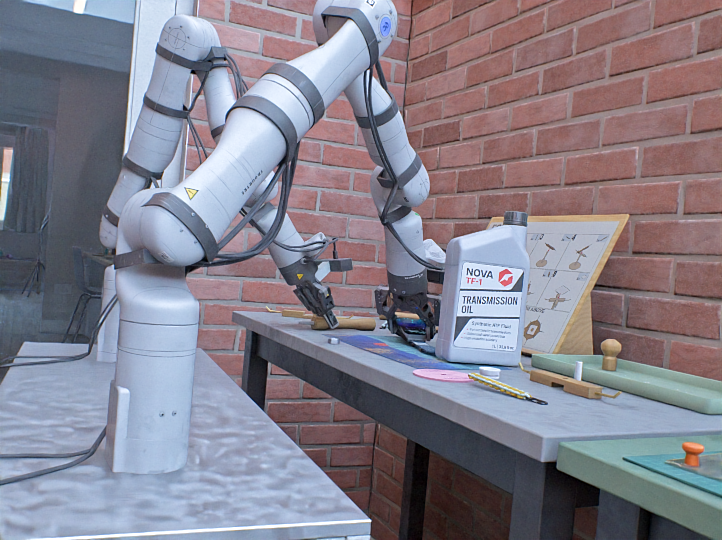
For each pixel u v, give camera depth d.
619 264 1.480
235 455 0.923
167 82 1.396
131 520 0.684
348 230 2.325
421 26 2.315
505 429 0.786
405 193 1.221
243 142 0.870
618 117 1.513
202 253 0.837
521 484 0.802
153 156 1.447
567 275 1.418
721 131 1.287
